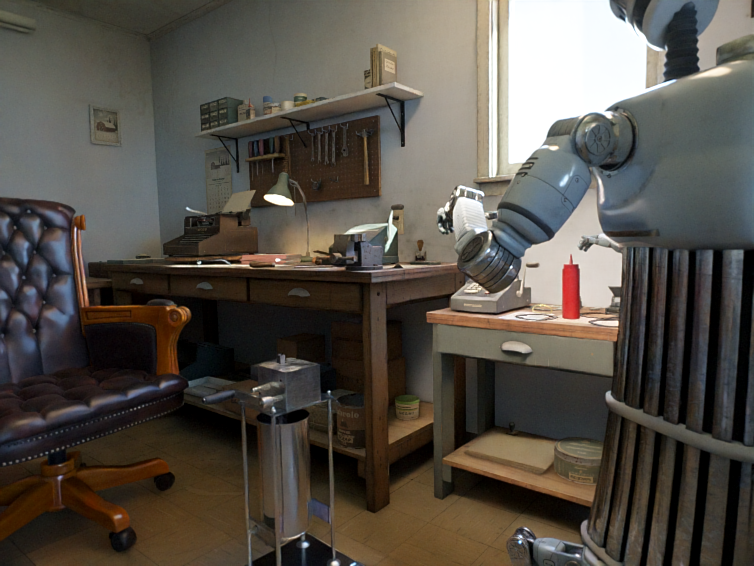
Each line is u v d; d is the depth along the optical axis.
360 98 2.344
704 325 0.848
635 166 0.943
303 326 2.962
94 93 3.463
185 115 3.529
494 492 1.980
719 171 0.777
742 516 0.822
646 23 0.999
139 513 1.873
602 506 1.100
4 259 1.878
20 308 1.898
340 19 2.610
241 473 2.184
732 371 0.815
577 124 0.916
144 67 3.718
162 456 2.374
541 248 2.061
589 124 0.913
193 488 2.058
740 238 0.769
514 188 0.938
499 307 1.795
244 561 1.579
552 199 0.905
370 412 1.814
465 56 2.199
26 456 1.435
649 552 0.976
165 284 2.570
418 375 2.485
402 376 2.457
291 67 2.855
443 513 1.835
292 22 2.823
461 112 2.232
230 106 2.961
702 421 0.864
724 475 0.834
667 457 0.928
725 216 0.774
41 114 3.226
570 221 1.982
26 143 3.170
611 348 1.495
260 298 2.115
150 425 2.785
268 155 2.916
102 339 2.018
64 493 1.769
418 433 2.109
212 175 3.376
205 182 3.445
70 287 2.051
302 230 2.904
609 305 1.824
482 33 2.126
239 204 2.860
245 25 3.067
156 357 1.927
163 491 2.037
